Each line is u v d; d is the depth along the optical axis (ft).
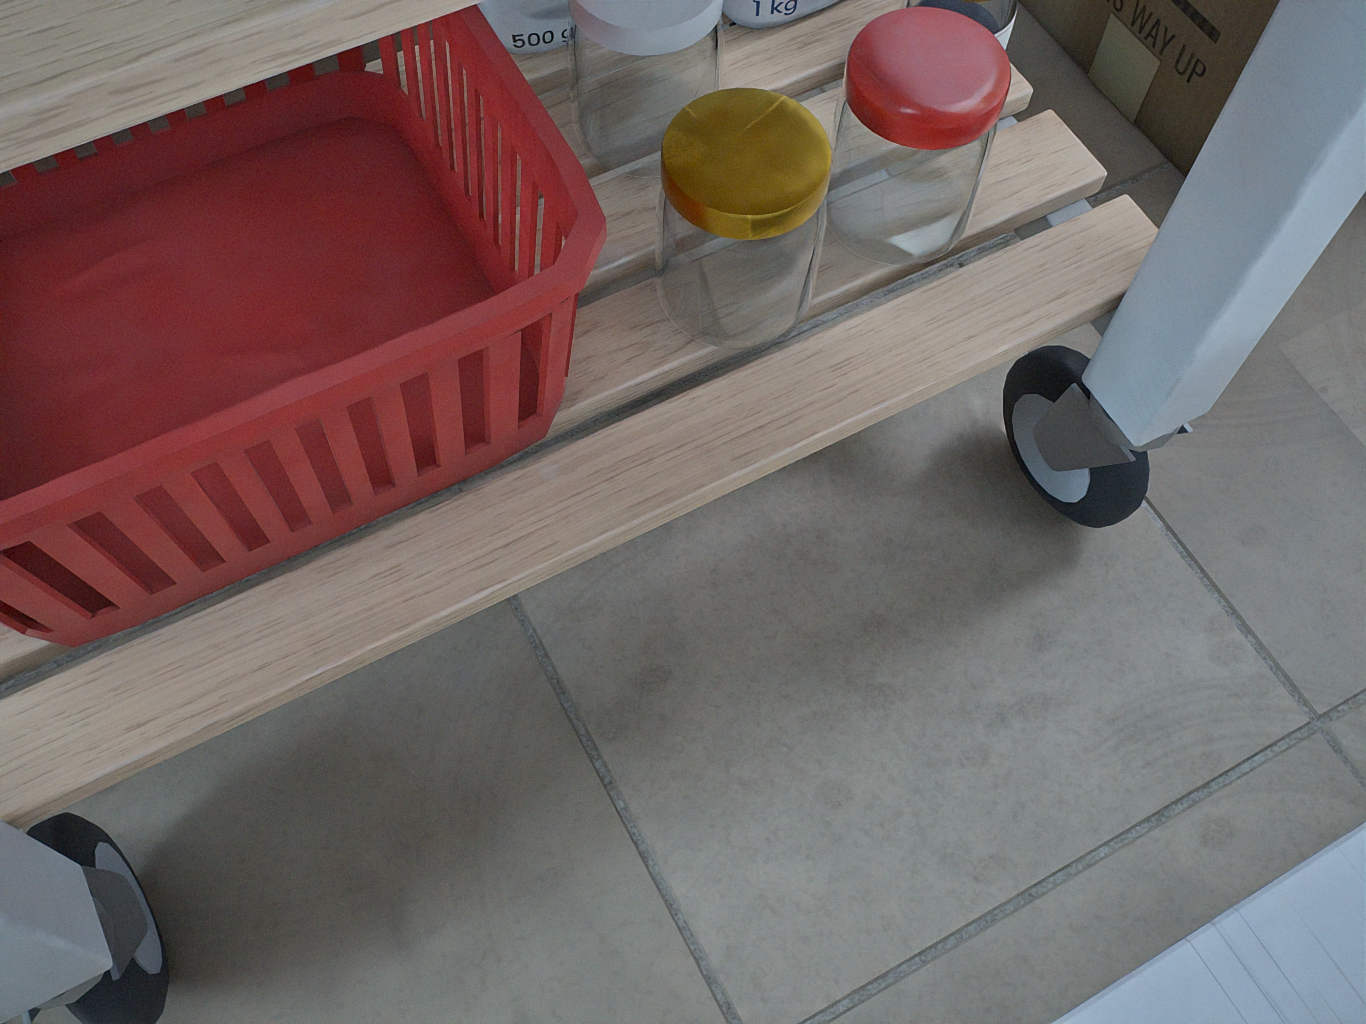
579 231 1.404
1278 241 1.553
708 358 1.831
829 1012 1.984
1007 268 1.884
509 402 1.572
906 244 1.901
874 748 2.167
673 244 1.907
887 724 2.186
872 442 2.437
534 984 1.988
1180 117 2.671
